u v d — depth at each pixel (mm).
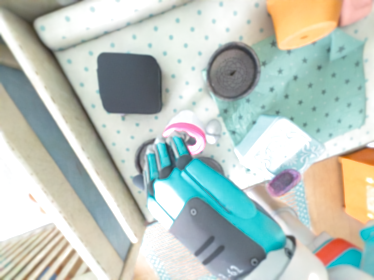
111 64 216
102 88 224
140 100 232
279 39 230
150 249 1461
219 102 295
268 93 299
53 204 268
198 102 292
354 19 258
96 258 309
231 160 331
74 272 1461
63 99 244
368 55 298
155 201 76
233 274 58
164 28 255
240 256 55
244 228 58
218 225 59
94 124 287
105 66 216
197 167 65
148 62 221
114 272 340
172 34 259
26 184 253
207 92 289
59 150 324
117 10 225
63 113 233
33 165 257
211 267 63
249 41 272
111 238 376
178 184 67
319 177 1428
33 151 266
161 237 1437
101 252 326
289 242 61
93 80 266
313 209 1524
